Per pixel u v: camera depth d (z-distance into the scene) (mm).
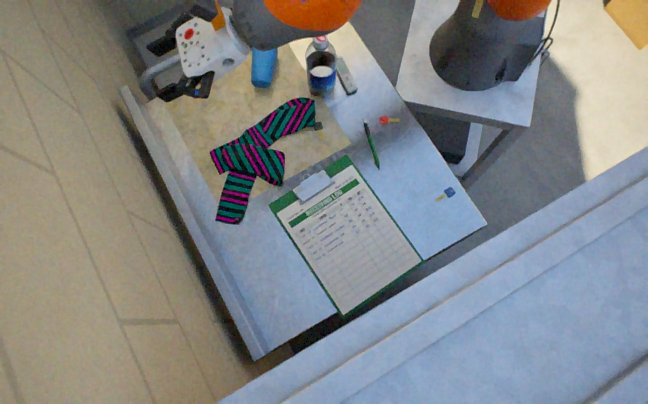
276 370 447
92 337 458
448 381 460
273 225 1107
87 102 907
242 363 977
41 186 527
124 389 463
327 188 1119
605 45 2162
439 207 1103
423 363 463
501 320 485
